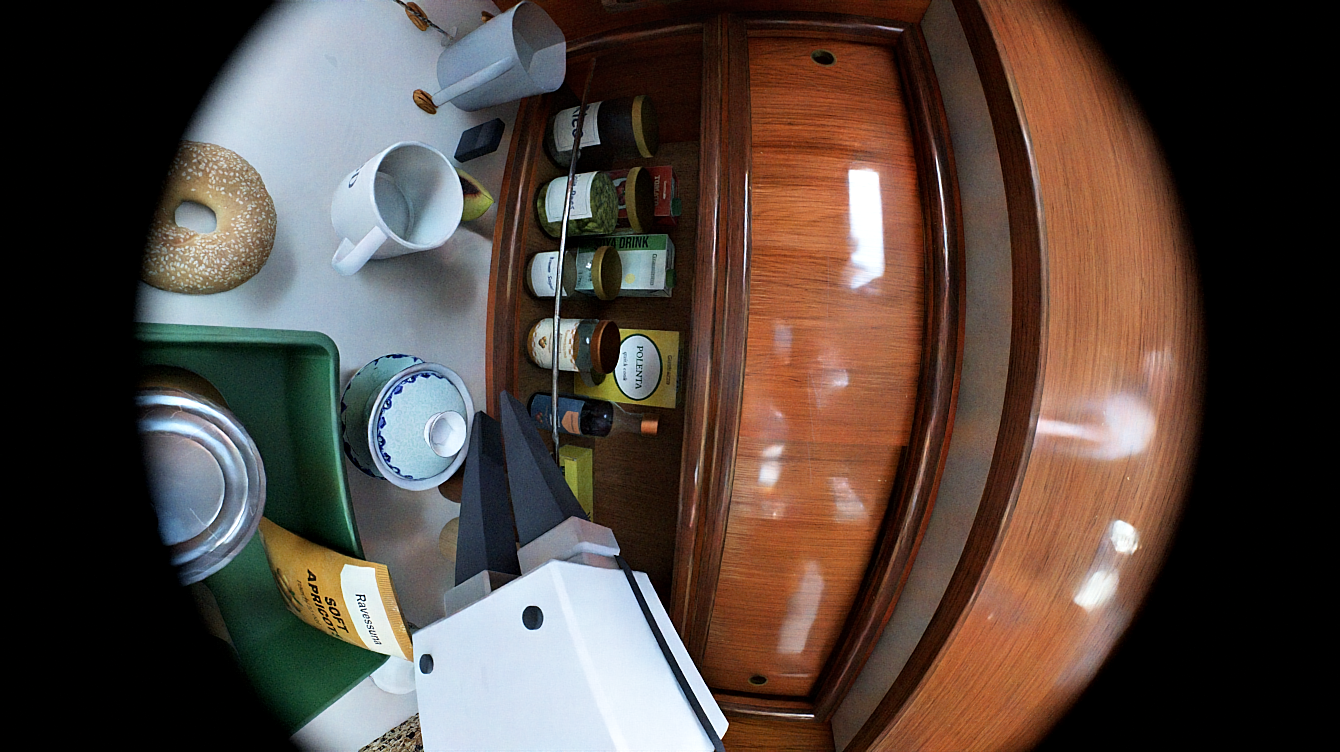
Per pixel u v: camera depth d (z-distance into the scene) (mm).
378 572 105
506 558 99
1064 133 101
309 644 94
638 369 504
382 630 101
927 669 161
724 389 263
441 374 216
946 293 212
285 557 89
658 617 83
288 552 91
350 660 100
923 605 205
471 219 269
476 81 234
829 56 239
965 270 216
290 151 102
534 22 248
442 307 267
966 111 174
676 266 569
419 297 238
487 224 311
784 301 274
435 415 190
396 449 163
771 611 307
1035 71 101
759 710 283
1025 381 147
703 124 249
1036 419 137
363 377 176
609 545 93
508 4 214
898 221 242
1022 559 132
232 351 90
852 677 260
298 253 126
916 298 244
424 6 143
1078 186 103
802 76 247
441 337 270
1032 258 137
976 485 185
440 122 213
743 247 251
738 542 310
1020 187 137
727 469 267
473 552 94
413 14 135
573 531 84
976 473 188
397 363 207
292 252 122
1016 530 139
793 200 264
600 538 91
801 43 241
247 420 99
